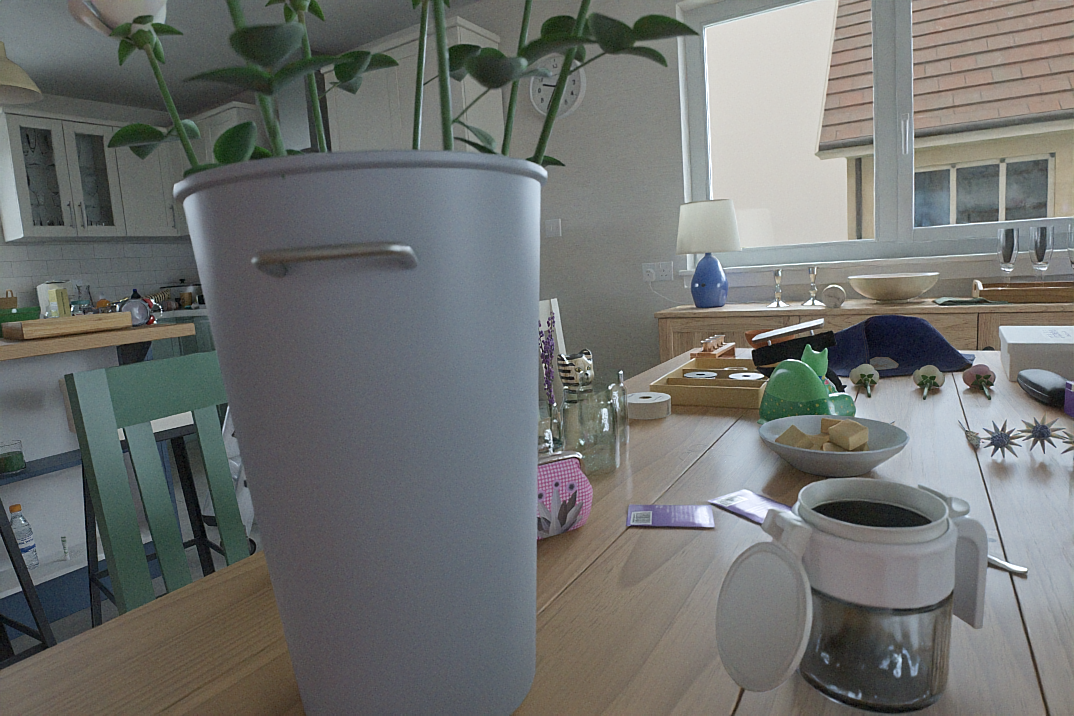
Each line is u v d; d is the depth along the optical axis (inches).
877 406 37.18
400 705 11.93
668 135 106.13
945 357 46.41
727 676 14.13
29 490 77.01
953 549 12.24
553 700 13.79
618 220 113.64
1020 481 23.90
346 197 9.84
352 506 10.99
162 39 126.72
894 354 49.11
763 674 12.44
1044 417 26.56
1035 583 16.67
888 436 27.36
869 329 49.76
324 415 10.62
